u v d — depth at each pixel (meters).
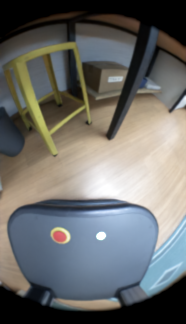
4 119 0.309
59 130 0.582
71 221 0.191
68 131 0.580
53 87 0.466
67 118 0.411
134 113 0.660
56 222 0.188
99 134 0.578
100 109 0.652
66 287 0.093
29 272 0.107
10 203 0.425
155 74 0.589
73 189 0.474
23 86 0.165
